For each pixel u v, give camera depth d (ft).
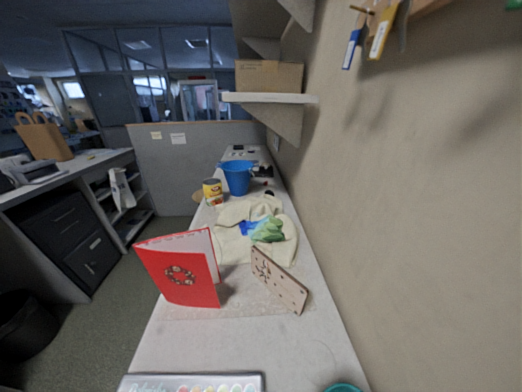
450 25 0.429
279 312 1.053
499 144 0.353
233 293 1.165
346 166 1.036
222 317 1.020
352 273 0.987
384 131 0.712
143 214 6.237
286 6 1.216
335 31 1.047
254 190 2.588
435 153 0.502
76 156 4.453
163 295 1.044
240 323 0.996
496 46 0.343
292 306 1.031
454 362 0.442
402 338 0.624
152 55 16.641
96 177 3.943
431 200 0.521
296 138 1.793
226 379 0.730
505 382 0.337
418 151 0.560
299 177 2.074
